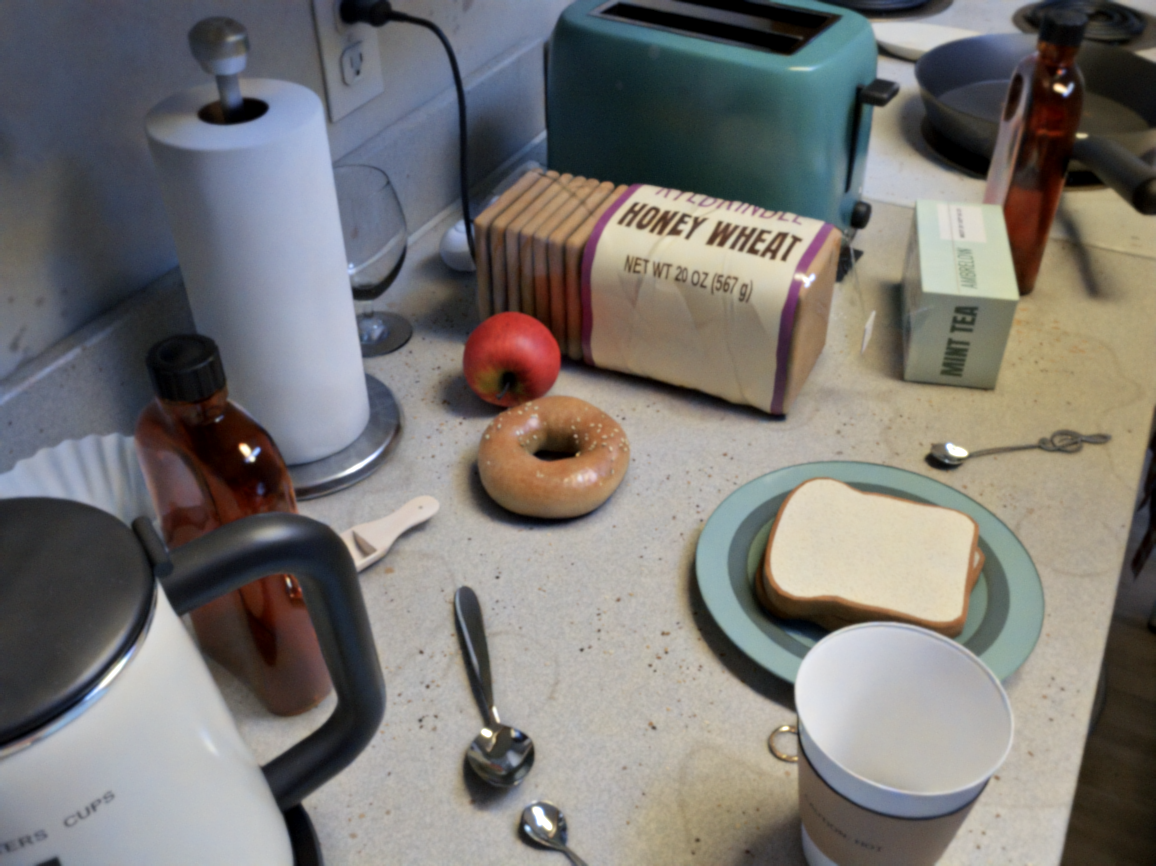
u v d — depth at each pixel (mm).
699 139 886
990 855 554
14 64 647
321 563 450
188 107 667
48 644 371
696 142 889
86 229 725
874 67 907
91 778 377
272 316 693
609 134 929
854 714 550
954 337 821
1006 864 550
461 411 830
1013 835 562
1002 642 637
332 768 522
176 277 785
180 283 783
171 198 657
